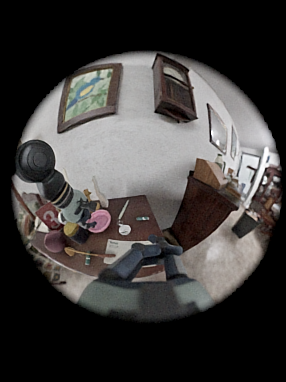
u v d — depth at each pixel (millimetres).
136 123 254
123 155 325
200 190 377
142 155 351
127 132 270
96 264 79
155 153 362
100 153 282
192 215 454
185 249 468
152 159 375
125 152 320
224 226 611
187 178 480
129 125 252
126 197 420
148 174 412
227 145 471
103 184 364
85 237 138
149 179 430
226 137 379
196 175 408
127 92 124
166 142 342
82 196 124
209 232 266
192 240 407
